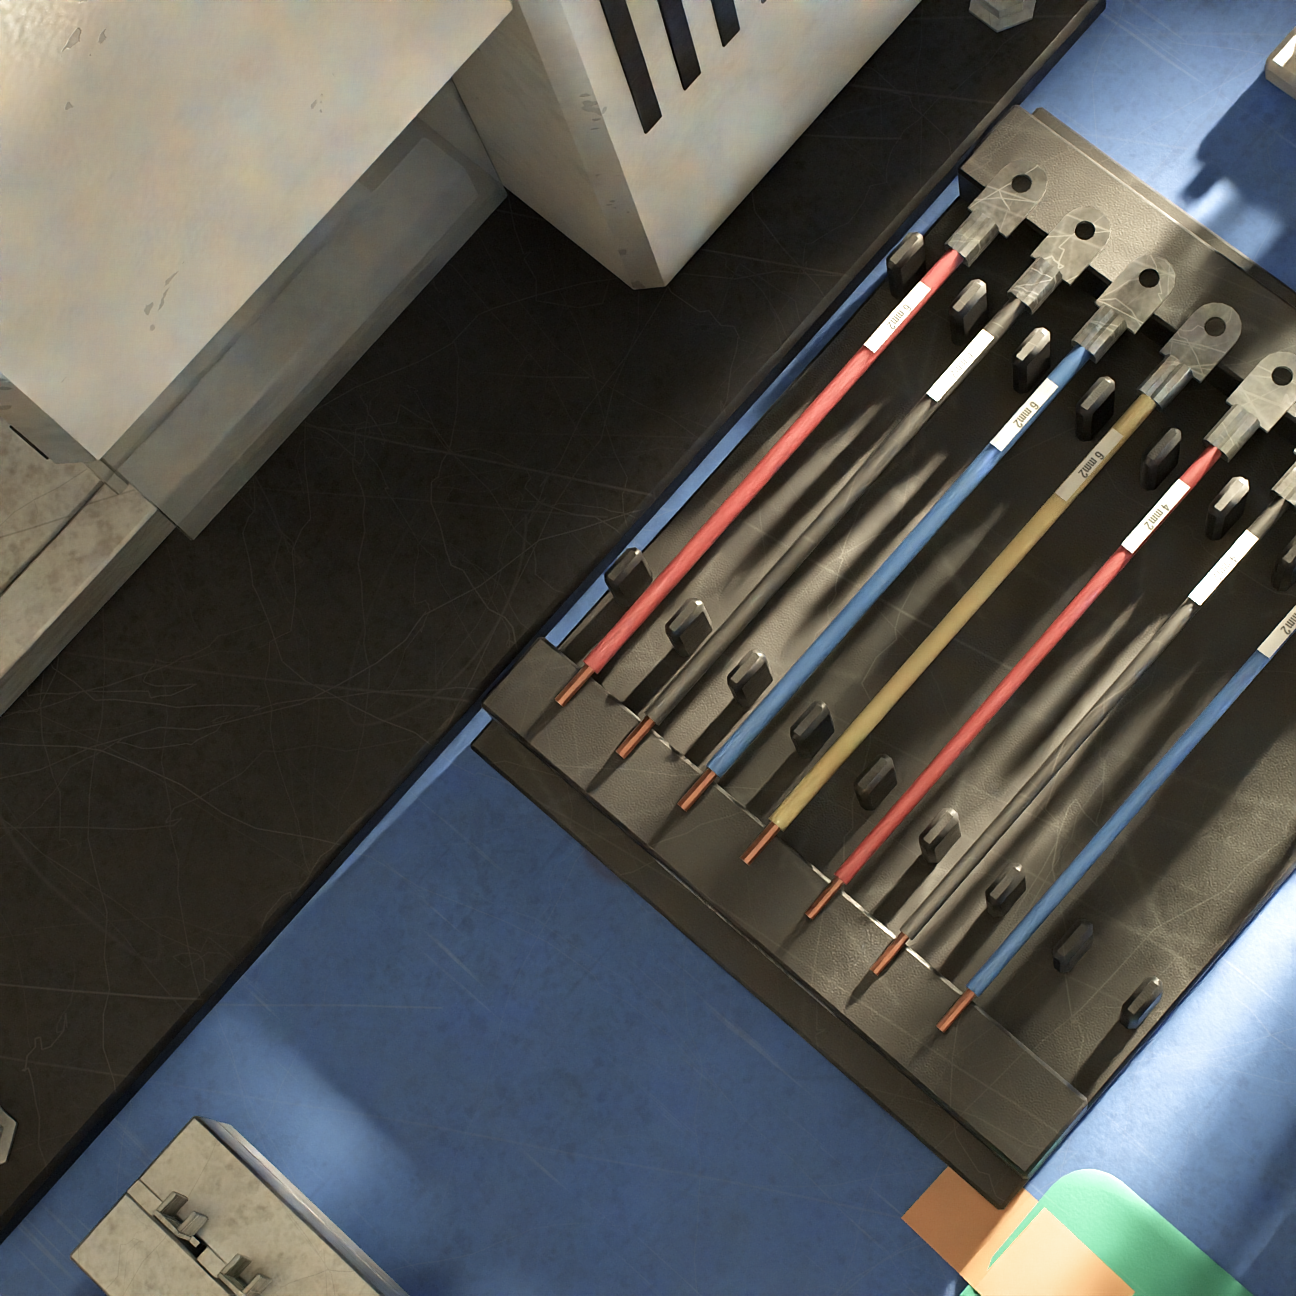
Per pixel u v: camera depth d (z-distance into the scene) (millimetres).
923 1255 694
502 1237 709
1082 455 730
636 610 714
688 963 719
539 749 713
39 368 521
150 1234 692
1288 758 704
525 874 731
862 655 726
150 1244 691
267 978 734
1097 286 730
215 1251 689
